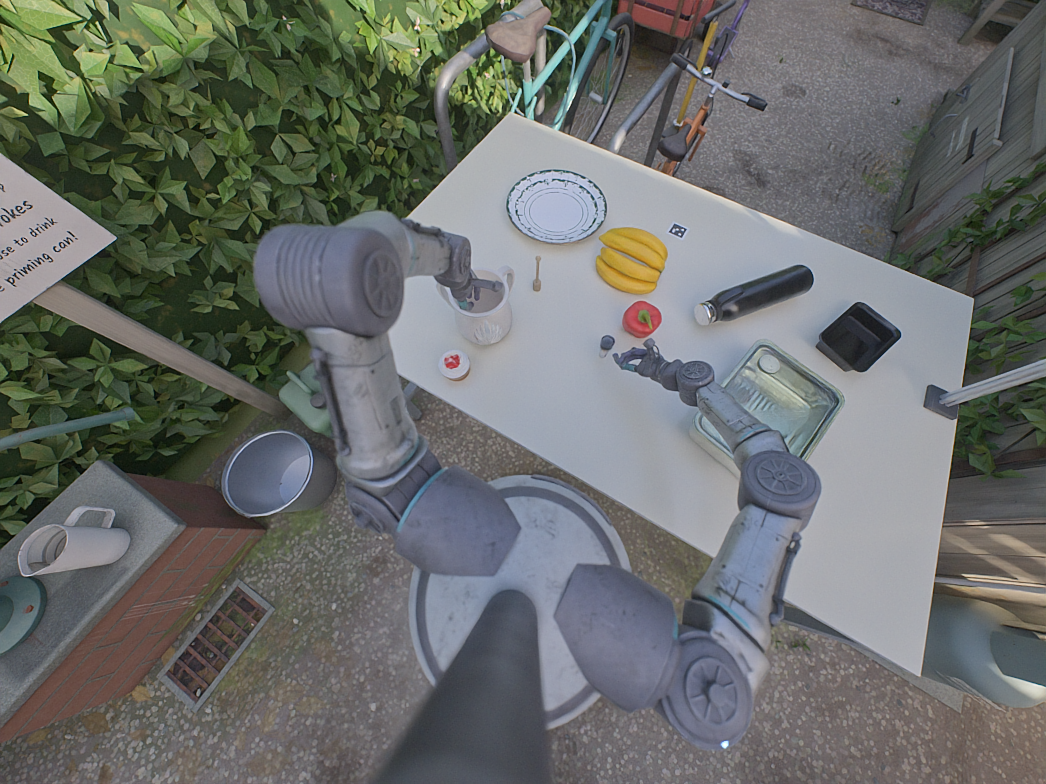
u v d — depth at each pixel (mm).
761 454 471
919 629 640
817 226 2034
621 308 880
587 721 1191
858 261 951
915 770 1163
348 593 1310
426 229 407
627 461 741
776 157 2242
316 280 259
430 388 791
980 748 1187
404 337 837
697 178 2157
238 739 1155
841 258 954
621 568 389
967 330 878
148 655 1173
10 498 1020
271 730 1165
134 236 981
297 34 1027
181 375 1229
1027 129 1476
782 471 444
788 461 451
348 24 1201
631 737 1178
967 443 975
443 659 344
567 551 367
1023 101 1598
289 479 1454
